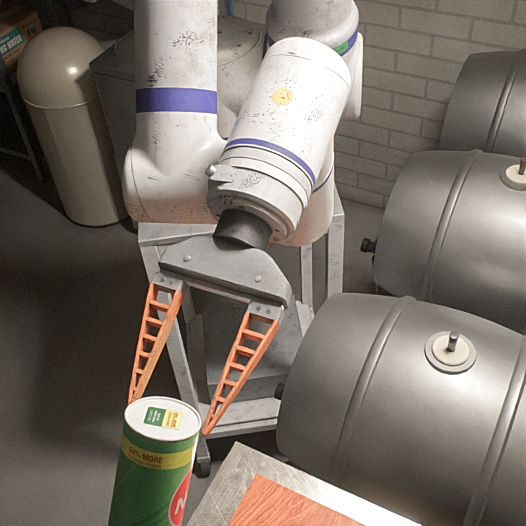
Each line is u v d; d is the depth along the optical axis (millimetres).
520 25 1904
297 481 904
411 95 2225
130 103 2097
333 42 1074
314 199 744
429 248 1381
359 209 2635
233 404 1789
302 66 655
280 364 1748
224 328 1845
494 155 1446
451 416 1013
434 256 1371
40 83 2218
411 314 1144
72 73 2214
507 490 987
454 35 2016
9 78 2555
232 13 2311
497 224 1317
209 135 780
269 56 681
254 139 627
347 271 2405
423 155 1488
